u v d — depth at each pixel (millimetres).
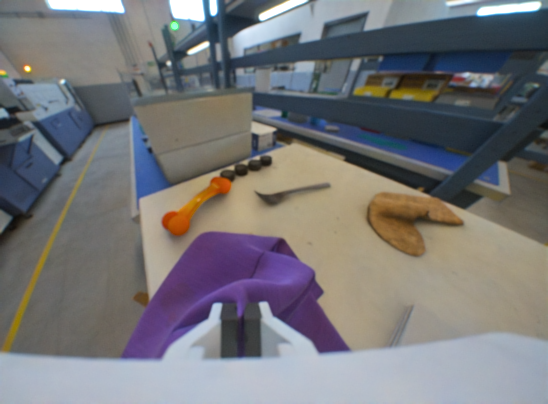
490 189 394
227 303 83
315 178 331
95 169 2391
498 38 299
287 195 288
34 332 792
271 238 182
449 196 439
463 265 170
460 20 331
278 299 93
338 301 151
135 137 943
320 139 795
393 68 495
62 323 830
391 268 174
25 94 2135
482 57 347
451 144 428
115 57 4263
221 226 235
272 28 4191
